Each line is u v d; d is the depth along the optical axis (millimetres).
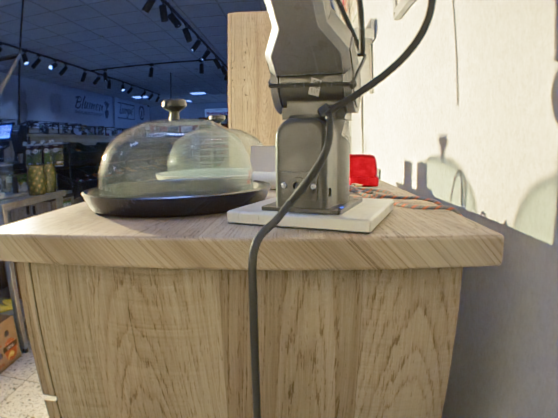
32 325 383
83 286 369
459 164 547
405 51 299
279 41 353
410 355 362
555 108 304
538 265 340
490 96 435
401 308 355
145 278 364
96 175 5479
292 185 371
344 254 330
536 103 336
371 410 373
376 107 1154
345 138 395
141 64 9663
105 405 390
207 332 368
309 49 353
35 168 2069
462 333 522
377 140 1156
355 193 624
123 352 378
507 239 405
